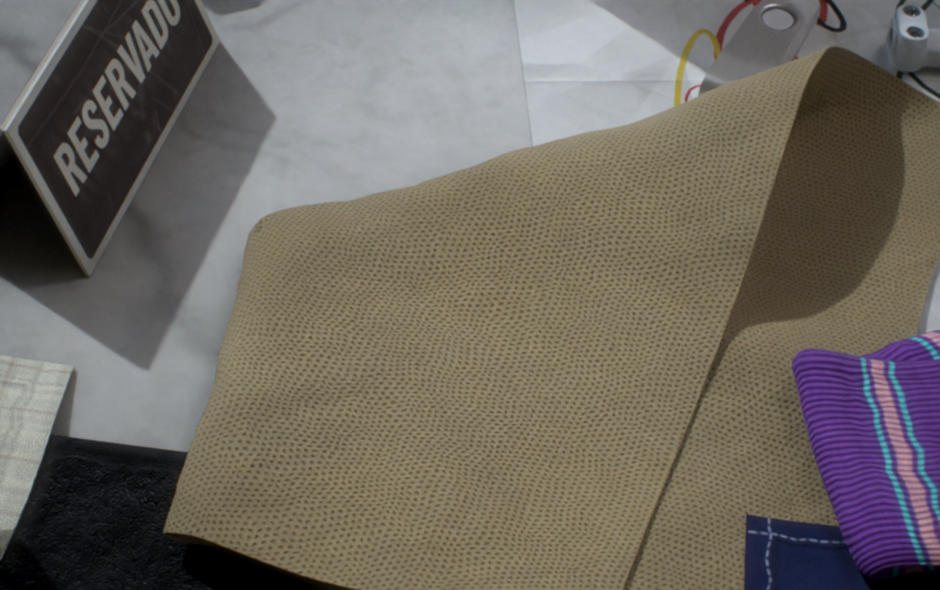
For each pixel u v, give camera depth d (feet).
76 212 2.086
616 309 2.045
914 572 1.885
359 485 1.872
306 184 2.203
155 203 2.175
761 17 2.366
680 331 2.031
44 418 1.960
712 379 2.007
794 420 1.990
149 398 2.004
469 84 2.318
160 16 2.237
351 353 1.975
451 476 1.892
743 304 2.078
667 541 1.879
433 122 2.275
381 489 1.871
